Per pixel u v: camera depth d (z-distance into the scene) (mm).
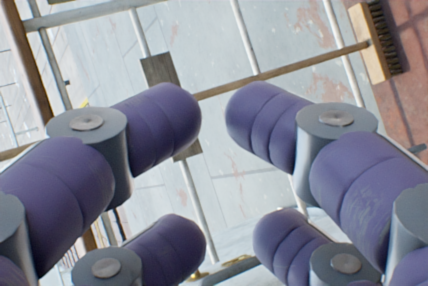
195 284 1176
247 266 975
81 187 129
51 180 125
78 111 151
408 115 2019
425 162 2015
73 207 126
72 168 130
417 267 101
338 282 160
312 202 146
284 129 148
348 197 125
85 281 162
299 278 170
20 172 126
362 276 161
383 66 1958
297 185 149
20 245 111
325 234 180
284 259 175
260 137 153
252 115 156
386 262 118
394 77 2026
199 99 1761
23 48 1640
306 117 145
